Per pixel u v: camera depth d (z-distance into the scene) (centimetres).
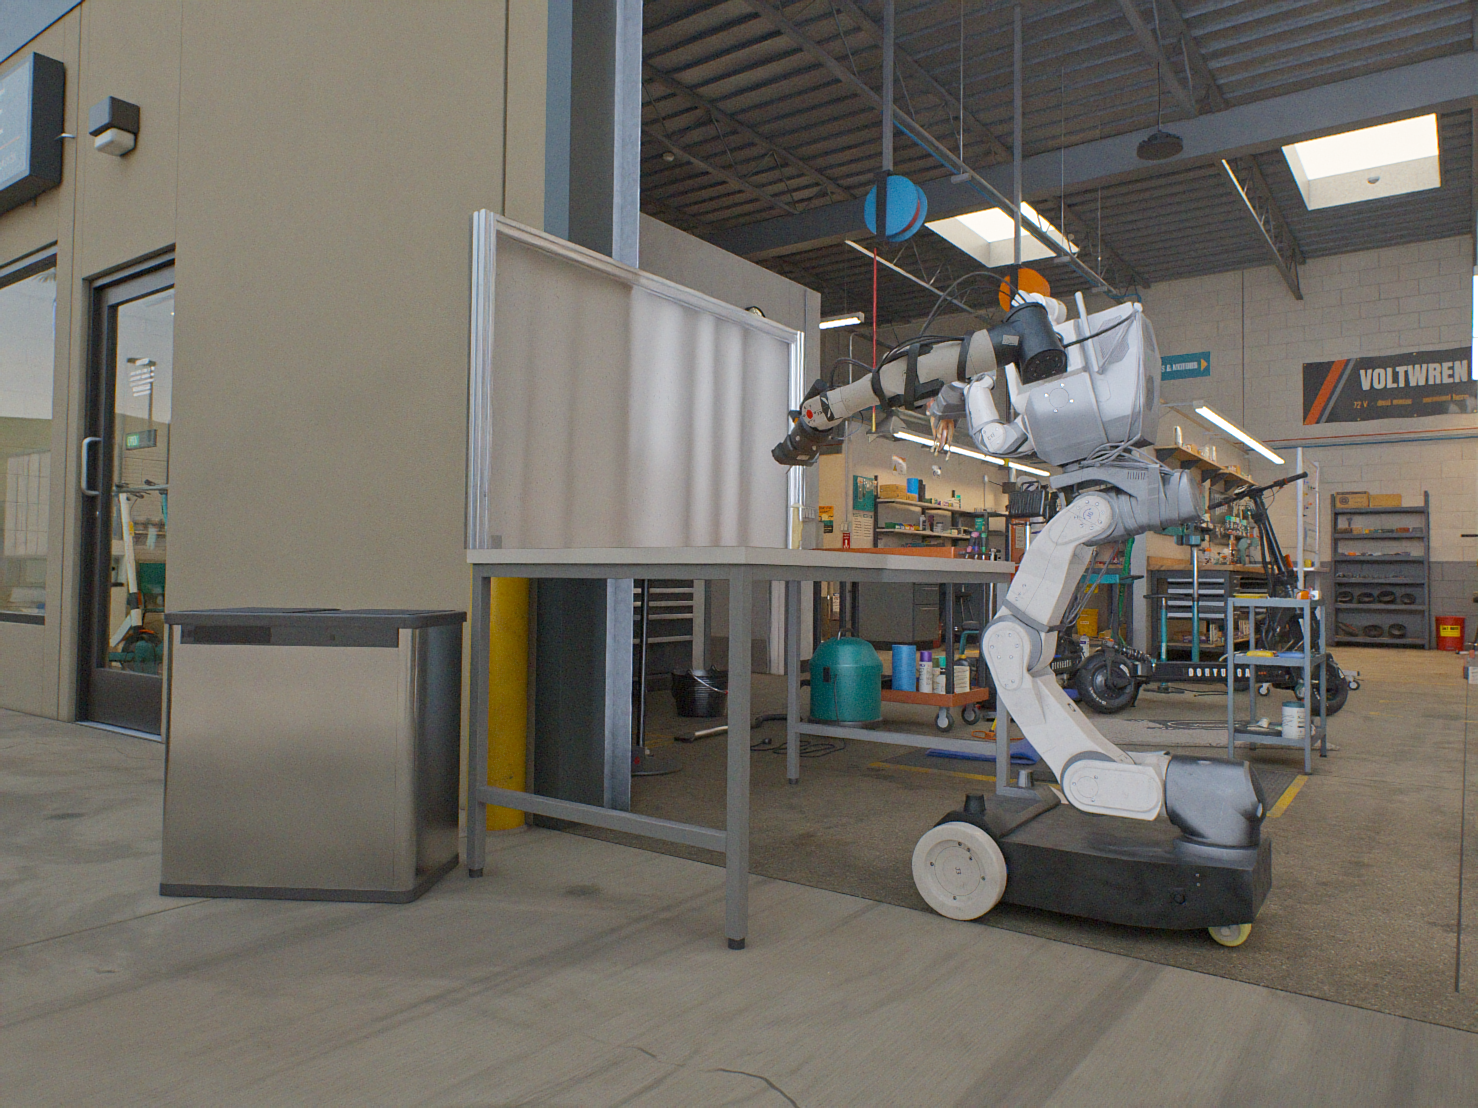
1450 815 321.3
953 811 224.7
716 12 744.9
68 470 493.9
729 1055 153.3
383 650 224.6
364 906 220.3
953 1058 153.2
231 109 411.9
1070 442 224.0
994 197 876.5
